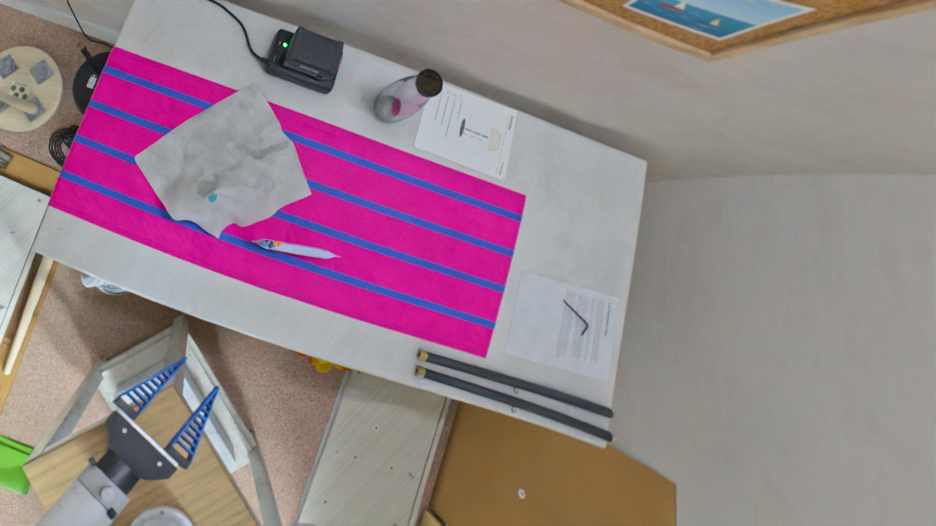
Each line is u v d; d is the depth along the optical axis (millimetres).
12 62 1762
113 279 934
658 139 952
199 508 802
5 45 1802
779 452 786
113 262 942
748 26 564
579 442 1076
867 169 782
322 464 1439
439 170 988
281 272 939
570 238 952
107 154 992
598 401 870
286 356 1548
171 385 865
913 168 740
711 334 917
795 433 777
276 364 1541
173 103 1019
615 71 791
